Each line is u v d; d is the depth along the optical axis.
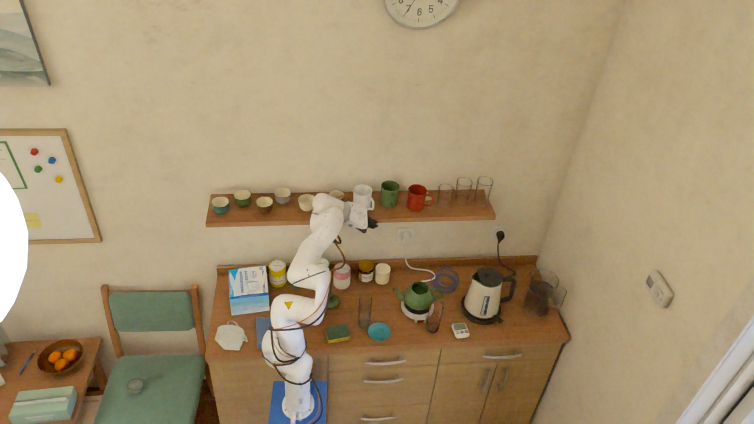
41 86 1.999
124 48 1.974
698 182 1.713
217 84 2.094
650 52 1.934
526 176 2.534
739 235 1.559
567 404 2.610
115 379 2.720
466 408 2.843
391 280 2.708
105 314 2.676
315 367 2.493
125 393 2.661
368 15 1.994
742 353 1.612
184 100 2.120
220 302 2.542
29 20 1.878
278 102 2.166
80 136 2.167
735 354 1.611
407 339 2.447
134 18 1.915
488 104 2.276
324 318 2.506
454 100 2.246
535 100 2.290
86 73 2.015
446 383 2.686
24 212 2.342
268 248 2.633
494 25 2.070
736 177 1.565
